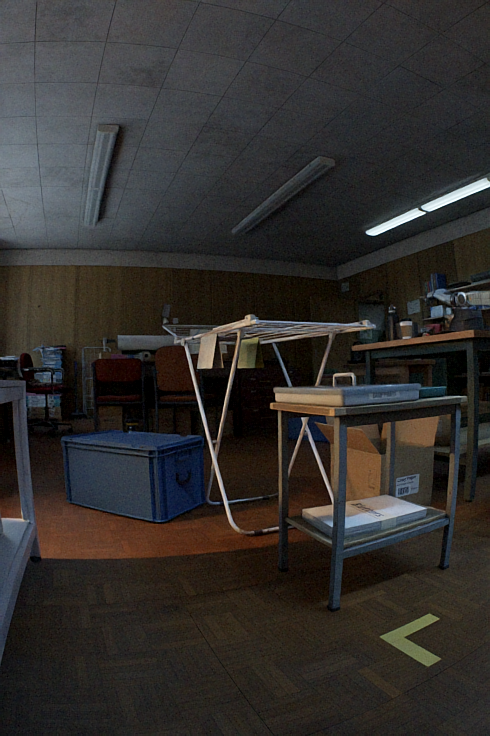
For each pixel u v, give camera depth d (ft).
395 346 7.076
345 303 26.597
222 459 10.487
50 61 7.487
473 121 9.854
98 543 4.666
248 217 19.139
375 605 3.025
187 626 2.885
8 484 7.145
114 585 3.567
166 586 3.622
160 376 12.718
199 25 7.004
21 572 2.847
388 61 7.916
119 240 21.895
